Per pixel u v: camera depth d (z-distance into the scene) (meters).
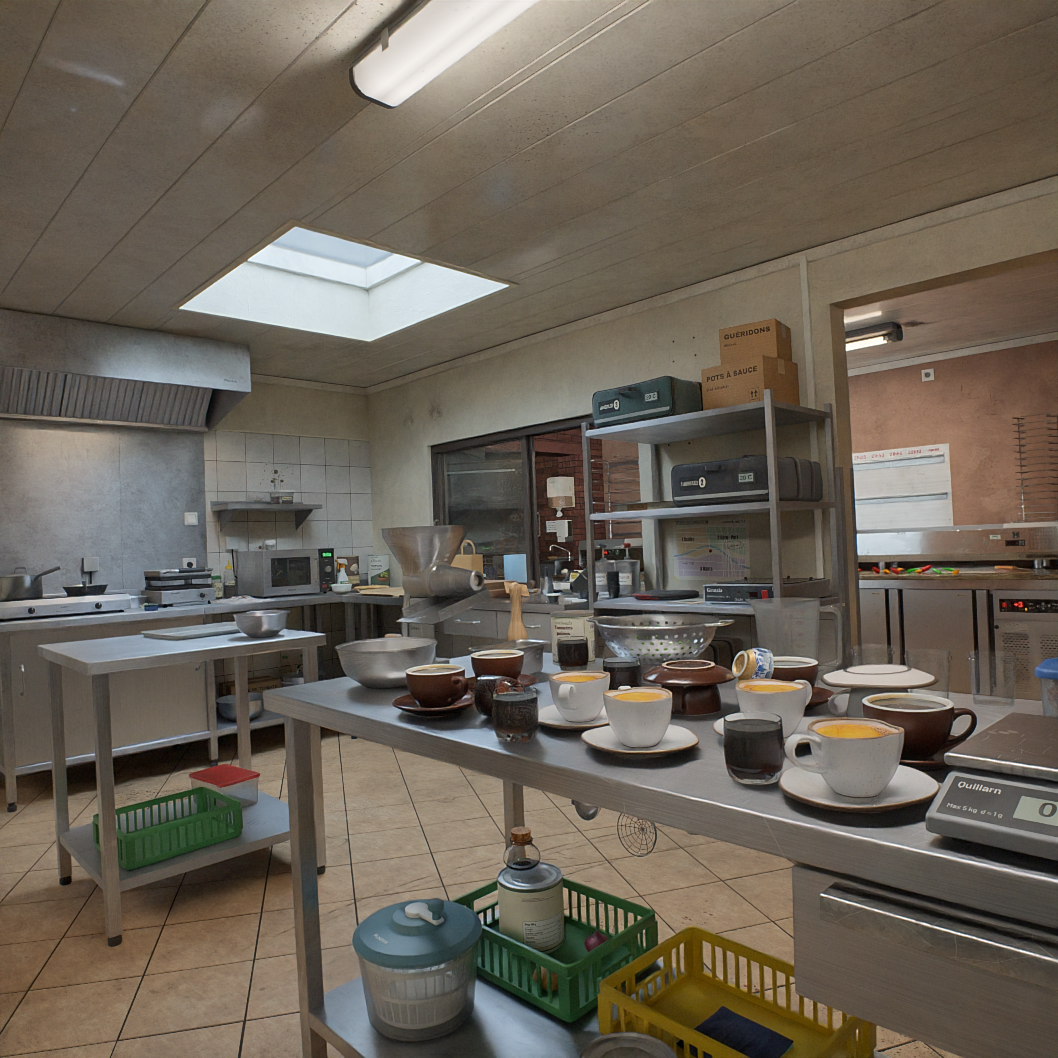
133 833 2.333
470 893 1.776
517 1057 1.354
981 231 2.760
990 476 5.041
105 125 2.046
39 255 2.904
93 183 2.367
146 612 3.906
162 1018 1.864
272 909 2.459
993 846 0.620
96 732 2.238
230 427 4.979
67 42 1.689
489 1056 1.360
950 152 2.390
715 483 2.999
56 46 1.699
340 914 2.414
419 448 5.280
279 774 3.992
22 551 4.100
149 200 2.512
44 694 3.593
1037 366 4.824
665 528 3.816
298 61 1.826
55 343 3.633
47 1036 1.785
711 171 2.495
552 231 2.949
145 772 4.090
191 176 2.368
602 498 7.466
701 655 3.202
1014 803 0.636
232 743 4.680
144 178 2.359
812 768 0.769
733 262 3.360
